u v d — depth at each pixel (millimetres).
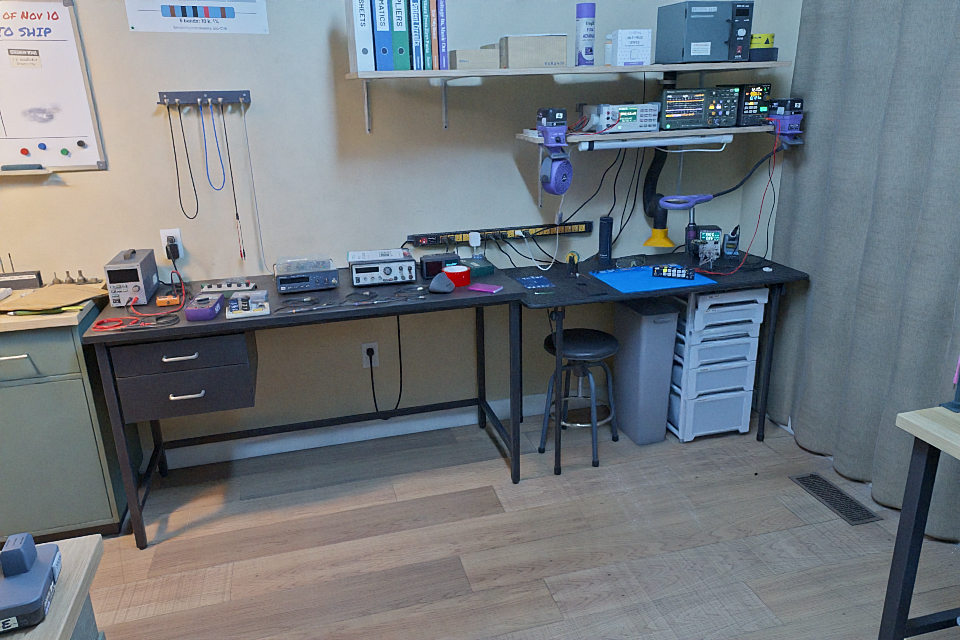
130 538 2515
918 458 1667
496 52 2339
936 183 2214
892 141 2368
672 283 2762
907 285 2369
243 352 2331
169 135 2591
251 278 2769
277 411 3022
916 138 2310
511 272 2997
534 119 2931
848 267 2658
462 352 3168
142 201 2634
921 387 2394
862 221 2595
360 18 2176
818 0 2682
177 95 2557
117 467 2529
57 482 2391
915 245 2321
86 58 2454
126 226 2646
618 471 2853
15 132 2457
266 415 3015
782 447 3010
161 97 2546
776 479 2774
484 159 2926
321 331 2966
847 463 2729
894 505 2546
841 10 2594
